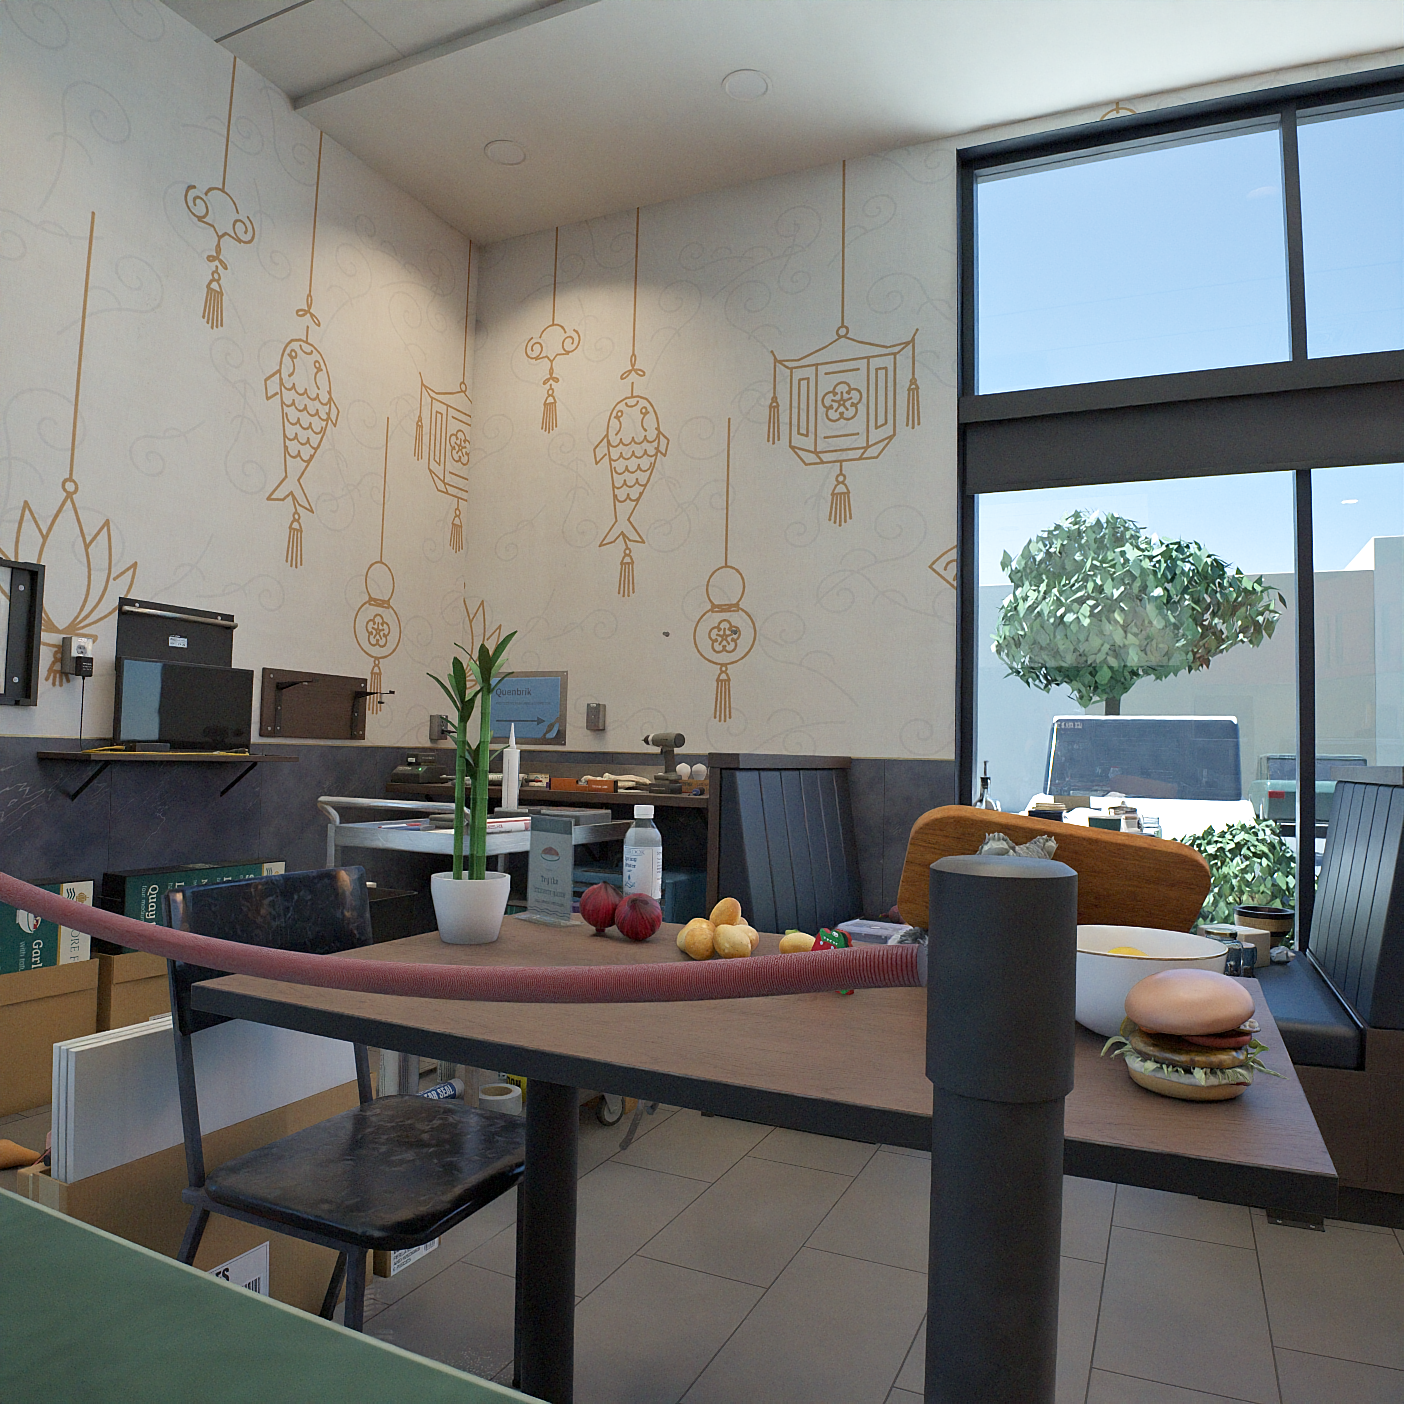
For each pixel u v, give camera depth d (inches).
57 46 117.25
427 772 167.41
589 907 64.85
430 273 181.41
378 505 170.03
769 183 168.45
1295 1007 96.66
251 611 146.19
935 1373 18.77
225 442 141.70
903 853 152.30
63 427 119.90
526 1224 55.38
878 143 157.98
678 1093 36.96
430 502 182.13
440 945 60.12
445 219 184.29
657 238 177.18
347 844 94.71
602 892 65.12
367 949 58.18
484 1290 75.81
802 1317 73.21
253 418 146.12
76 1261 19.98
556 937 63.88
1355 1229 87.01
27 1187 58.86
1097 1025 41.79
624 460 177.45
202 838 137.97
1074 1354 68.46
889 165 159.55
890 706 154.89
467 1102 87.14
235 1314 18.43
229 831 142.09
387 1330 69.76
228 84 140.46
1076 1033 43.41
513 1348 68.23
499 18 134.04
